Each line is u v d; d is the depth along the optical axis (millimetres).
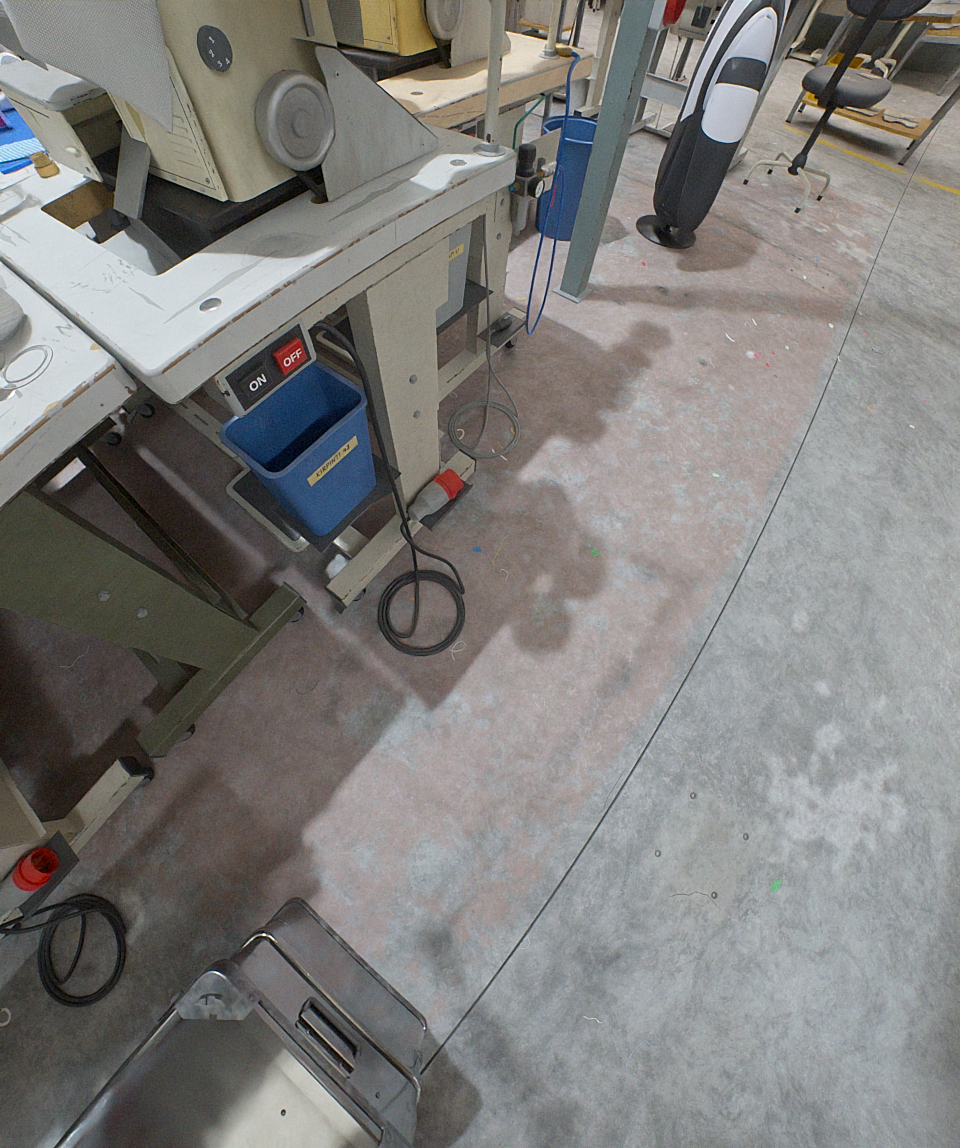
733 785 907
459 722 961
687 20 1641
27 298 365
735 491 1208
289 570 1096
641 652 1025
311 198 421
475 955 784
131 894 804
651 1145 648
